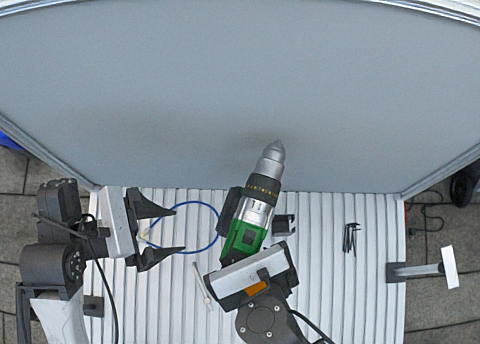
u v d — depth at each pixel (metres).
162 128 0.624
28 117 0.569
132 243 0.454
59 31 0.350
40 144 0.701
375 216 1.020
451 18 0.273
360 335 0.925
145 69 0.439
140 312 0.949
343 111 0.535
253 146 0.698
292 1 0.313
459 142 0.613
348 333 0.927
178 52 0.404
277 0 0.314
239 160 0.781
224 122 0.595
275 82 0.466
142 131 0.638
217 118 0.581
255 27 0.357
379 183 0.920
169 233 1.003
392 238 0.991
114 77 0.456
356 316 0.939
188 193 1.043
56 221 0.453
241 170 0.851
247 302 0.386
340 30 0.350
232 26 0.356
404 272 0.890
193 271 0.977
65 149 0.733
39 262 0.407
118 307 0.951
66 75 0.444
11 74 0.427
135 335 0.943
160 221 1.011
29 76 0.437
